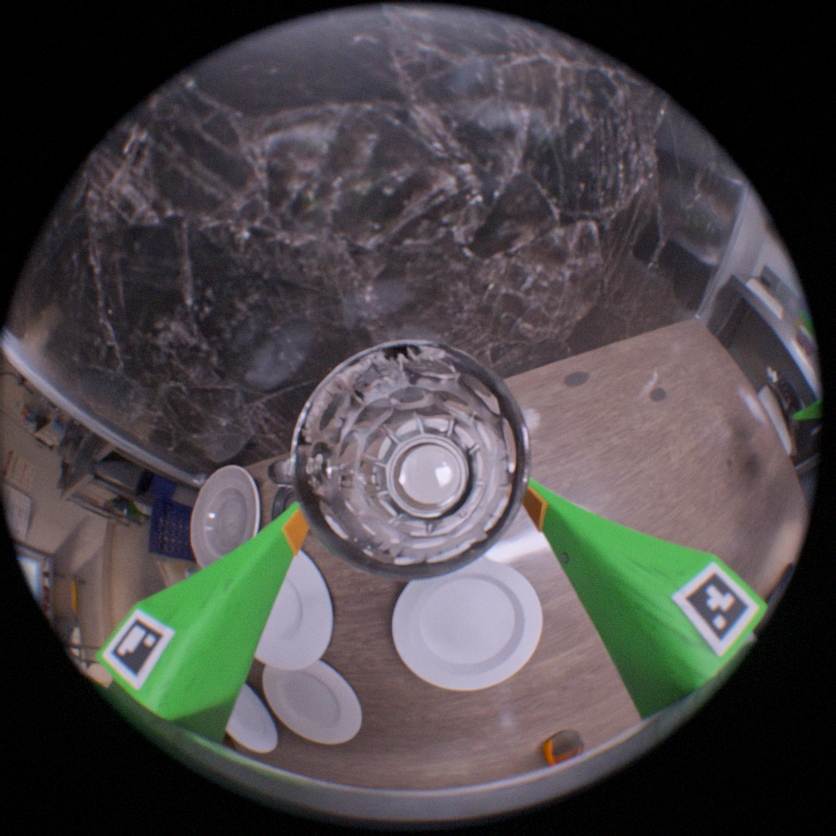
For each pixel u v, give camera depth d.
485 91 0.106
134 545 1.369
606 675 0.190
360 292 0.305
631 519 0.326
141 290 0.180
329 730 0.214
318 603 0.351
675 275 0.335
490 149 0.169
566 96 0.091
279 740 0.194
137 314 0.200
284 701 0.256
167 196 0.116
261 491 0.539
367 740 0.207
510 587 0.308
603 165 0.166
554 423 0.463
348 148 0.154
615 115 0.090
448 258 0.289
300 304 0.294
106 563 1.209
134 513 1.335
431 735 0.204
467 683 0.235
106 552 1.276
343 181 0.184
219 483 0.534
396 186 0.200
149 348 0.247
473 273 0.315
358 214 0.219
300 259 0.245
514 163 0.184
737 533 0.193
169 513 1.204
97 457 0.645
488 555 0.374
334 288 0.290
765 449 0.217
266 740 0.177
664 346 0.474
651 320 0.468
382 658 0.310
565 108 0.107
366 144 0.154
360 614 0.361
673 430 0.370
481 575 0.334
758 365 0.465
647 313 0.442
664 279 0.347
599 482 0.380
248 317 0.283
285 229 0.209
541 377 0.524
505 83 0.093
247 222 0.186
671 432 0.370
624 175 0.170
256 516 0.448
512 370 0.524
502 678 0.227
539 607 0.275
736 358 0.631
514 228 0.261
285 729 0.217
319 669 0.295
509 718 0.199
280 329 0.315
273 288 0.263
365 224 0.231
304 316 0.311
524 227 0.260
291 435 0.526
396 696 0.264
